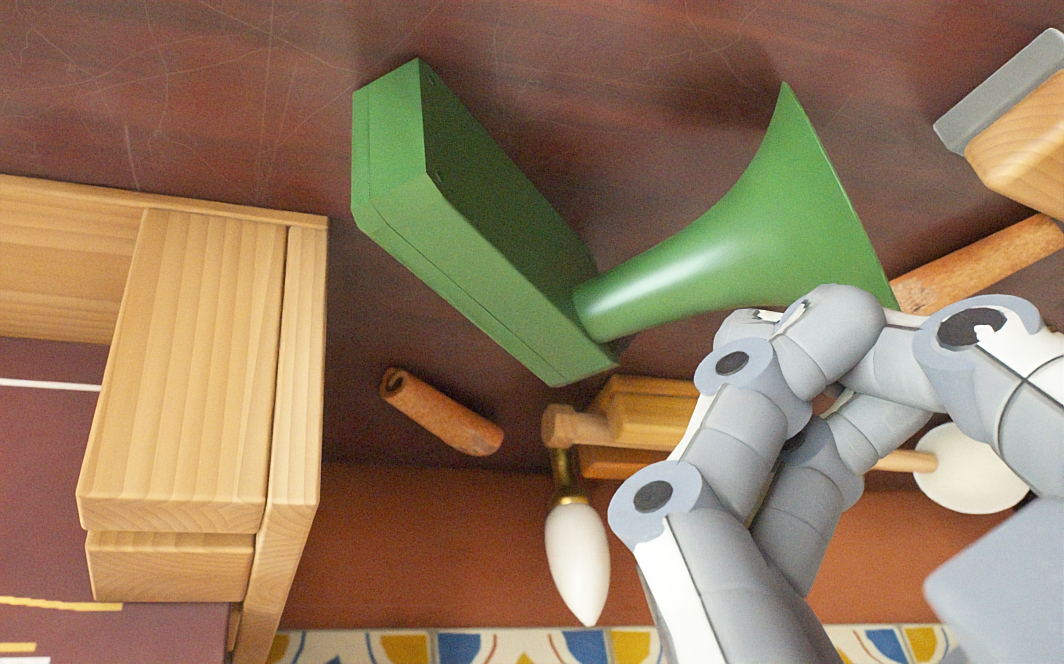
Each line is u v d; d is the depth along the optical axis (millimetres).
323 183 316
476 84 287
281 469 254
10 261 323
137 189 310
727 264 279
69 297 343
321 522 479
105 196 303
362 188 247
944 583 70
